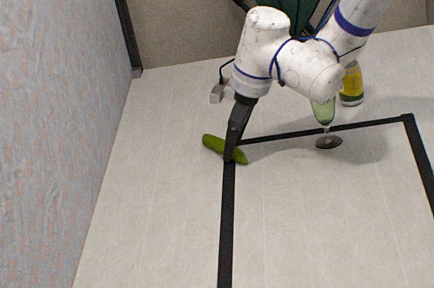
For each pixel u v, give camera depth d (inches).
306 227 70.67
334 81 72.48
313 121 86.89
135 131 92.20
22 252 59.16
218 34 147.75
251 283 65.43
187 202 77.48
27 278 59.39
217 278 66.74
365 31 74.01
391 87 90.49
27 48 66.73
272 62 73.67
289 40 74.01
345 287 63.02
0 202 56.50
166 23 146.52
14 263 57.38
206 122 91.05
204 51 149.20
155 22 146.38
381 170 76.36
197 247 70.95
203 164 83.13
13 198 58.97
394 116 84.75
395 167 76.38
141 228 75.03
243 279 66.05
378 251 66.11
